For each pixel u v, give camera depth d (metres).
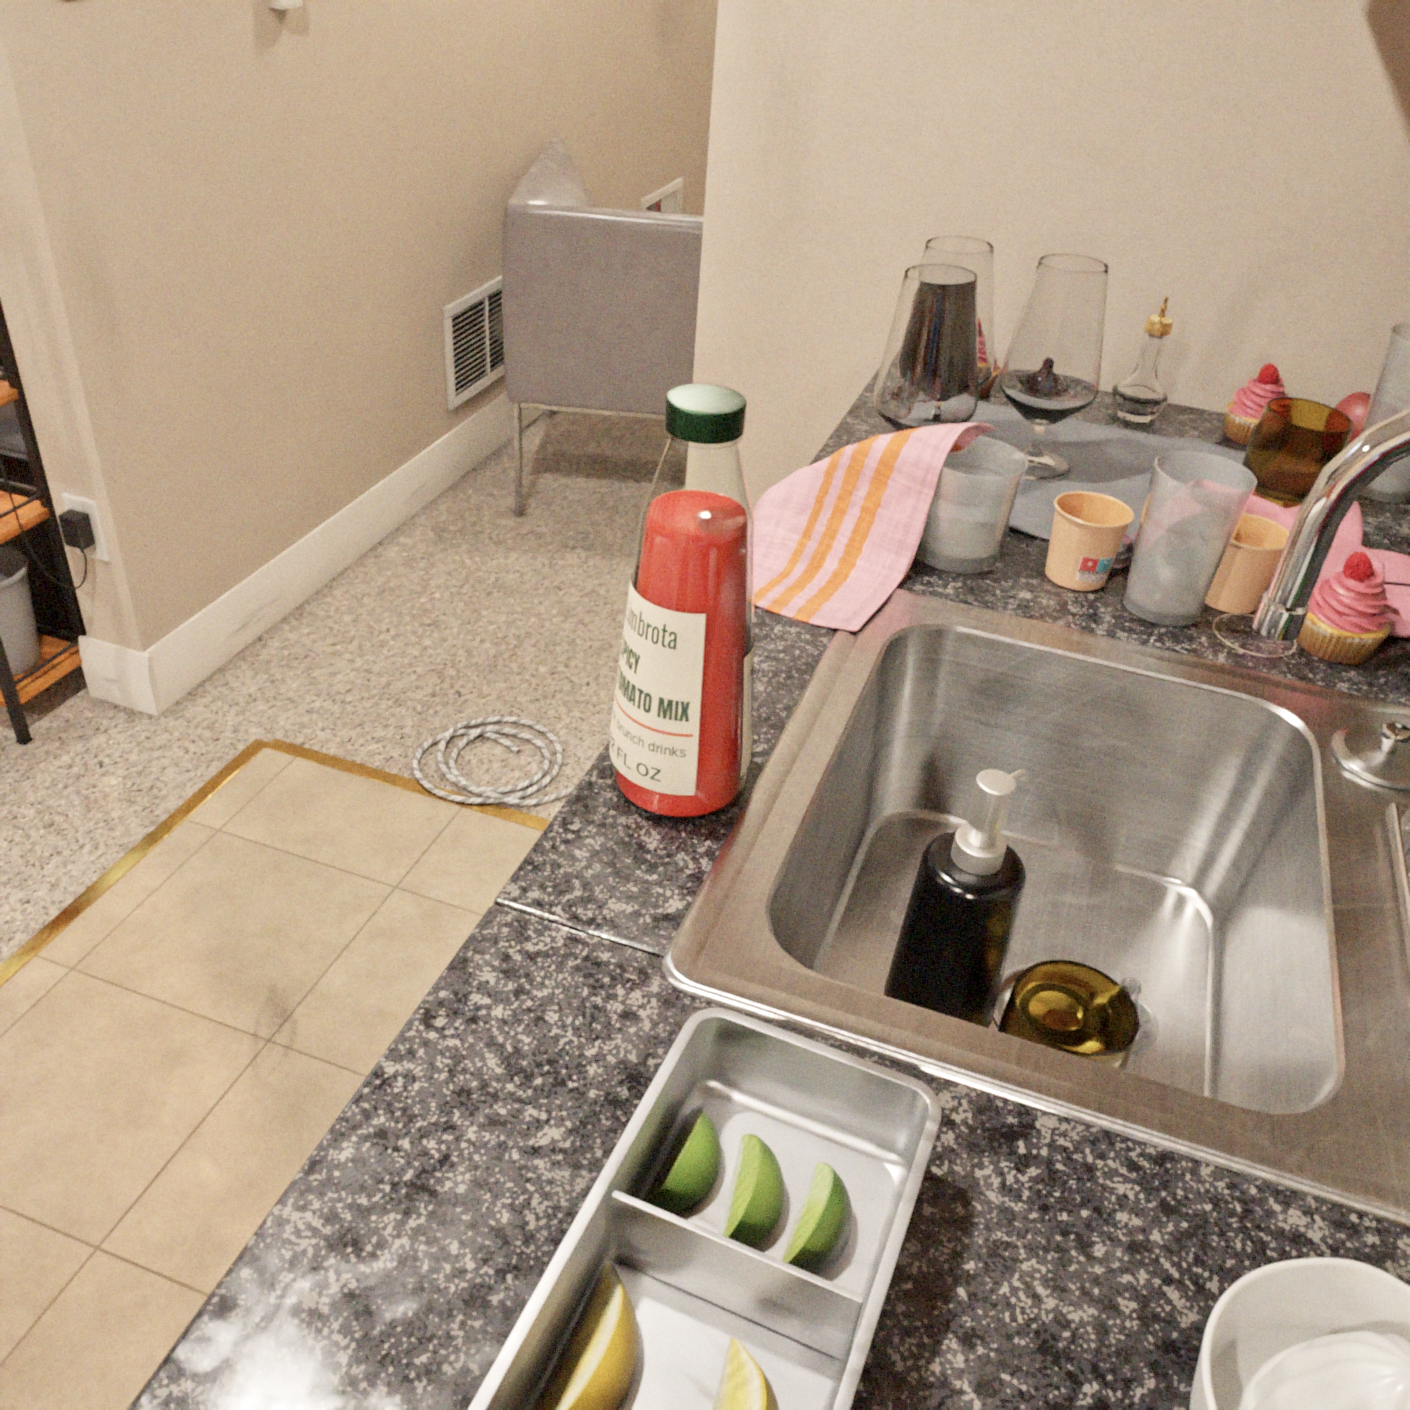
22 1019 1.717
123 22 1.842
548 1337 0.472
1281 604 0.652
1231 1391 0.489
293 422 2.478
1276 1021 0.747
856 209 1.406
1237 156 1.254
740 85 1.378
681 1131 0.566
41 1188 1.516
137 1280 1.432
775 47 1.345
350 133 2.417
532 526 2.985
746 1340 0.496
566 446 3.369
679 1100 0.571
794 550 1.008
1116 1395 0.489
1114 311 1.371
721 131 1.411
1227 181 1.268
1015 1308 0.516
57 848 1.992
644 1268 0.513
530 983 0.639
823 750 0.813
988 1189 0.560
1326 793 0.813
